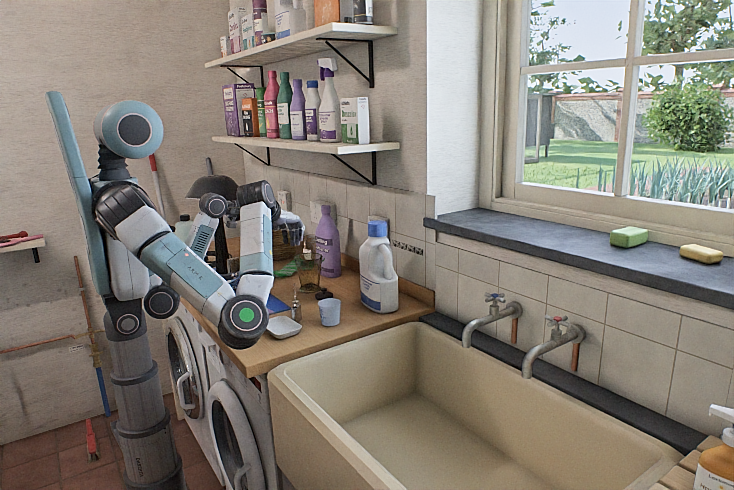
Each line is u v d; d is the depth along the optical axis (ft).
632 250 3.637
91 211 3.590
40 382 7.859
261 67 7.610
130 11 7.499
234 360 4.264
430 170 4.887
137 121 3.611
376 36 4.929
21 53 6.846
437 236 4.917
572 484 3.526
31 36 6.868
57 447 7.639
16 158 7.076
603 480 3.298
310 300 5.380
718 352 2.905
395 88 5.046
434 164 4.900
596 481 3.347
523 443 3.866
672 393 3.183
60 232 7.596
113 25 7.412
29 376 7.751
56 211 7.507
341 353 4.357
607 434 3.213
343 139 5.167
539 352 3.424
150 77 7.857
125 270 3.821
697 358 3.014
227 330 3.261
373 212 5.735
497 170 5.107
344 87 5.825
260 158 8.338
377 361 4.600
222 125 8.663
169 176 8.343
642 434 3.085
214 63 7.208
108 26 7.378
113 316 3.986
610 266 3.363
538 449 3.744
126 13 7.475
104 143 3.754
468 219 4.799
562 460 3.566
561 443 3.548
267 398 4.292
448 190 5.078
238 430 4.789
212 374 5.865
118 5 7.392
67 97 7.277
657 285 3.113
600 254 3.569
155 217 3.374
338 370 4.364
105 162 3.838
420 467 3.936
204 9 8.091
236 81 8.636
